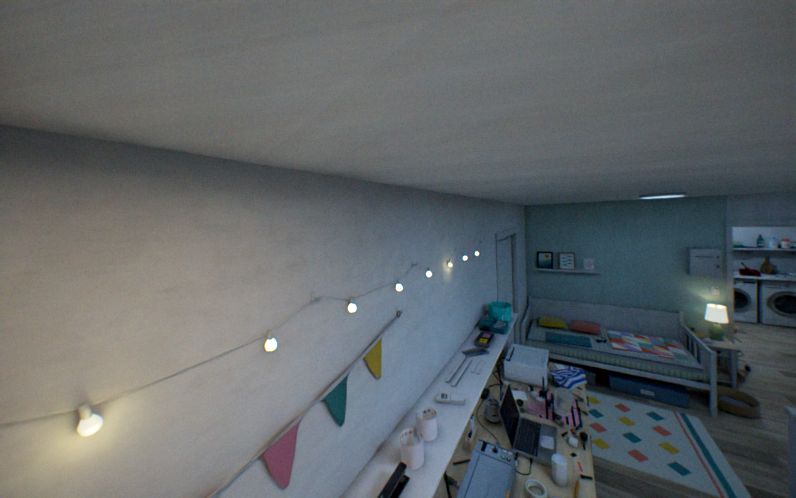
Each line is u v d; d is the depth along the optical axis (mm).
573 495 1366
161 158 510
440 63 260
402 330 1229
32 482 380
